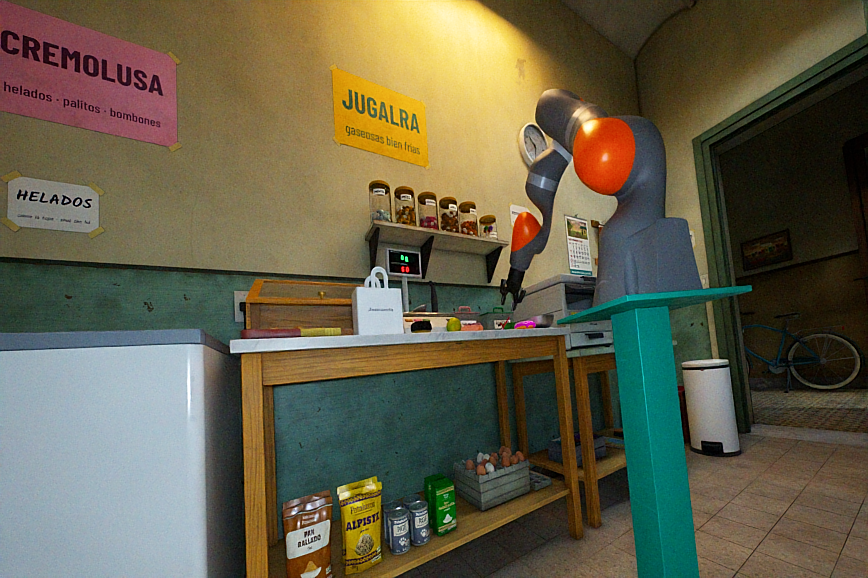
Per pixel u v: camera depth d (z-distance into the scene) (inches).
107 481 24.37
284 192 56.14
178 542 26.19
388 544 44.69
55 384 23.42
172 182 47.89
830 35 86.22
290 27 59.35
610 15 117.61
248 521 30.94
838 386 153.85
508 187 86.54
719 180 120.44
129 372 25.57
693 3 113.57
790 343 177.10
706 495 66.65
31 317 39.27
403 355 41.90
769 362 176.06
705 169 112.82
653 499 29.25
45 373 23.21
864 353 154.36
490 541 58.26
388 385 63.06
